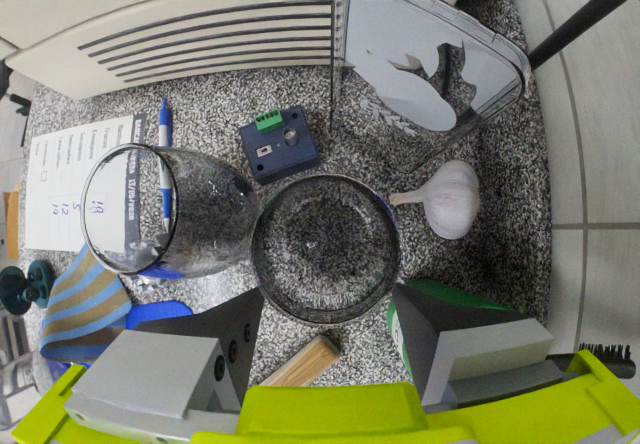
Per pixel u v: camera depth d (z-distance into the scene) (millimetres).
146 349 67
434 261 224
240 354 92
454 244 224
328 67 229
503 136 190
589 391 51
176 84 232
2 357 950
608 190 106
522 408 54
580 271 126
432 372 78
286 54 194
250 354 104
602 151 108
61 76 168
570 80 123
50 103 236
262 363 226
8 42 108
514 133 176
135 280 200
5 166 1177
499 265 201
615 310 98
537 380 60
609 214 106
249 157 202
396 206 226
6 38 102
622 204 97
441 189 178
